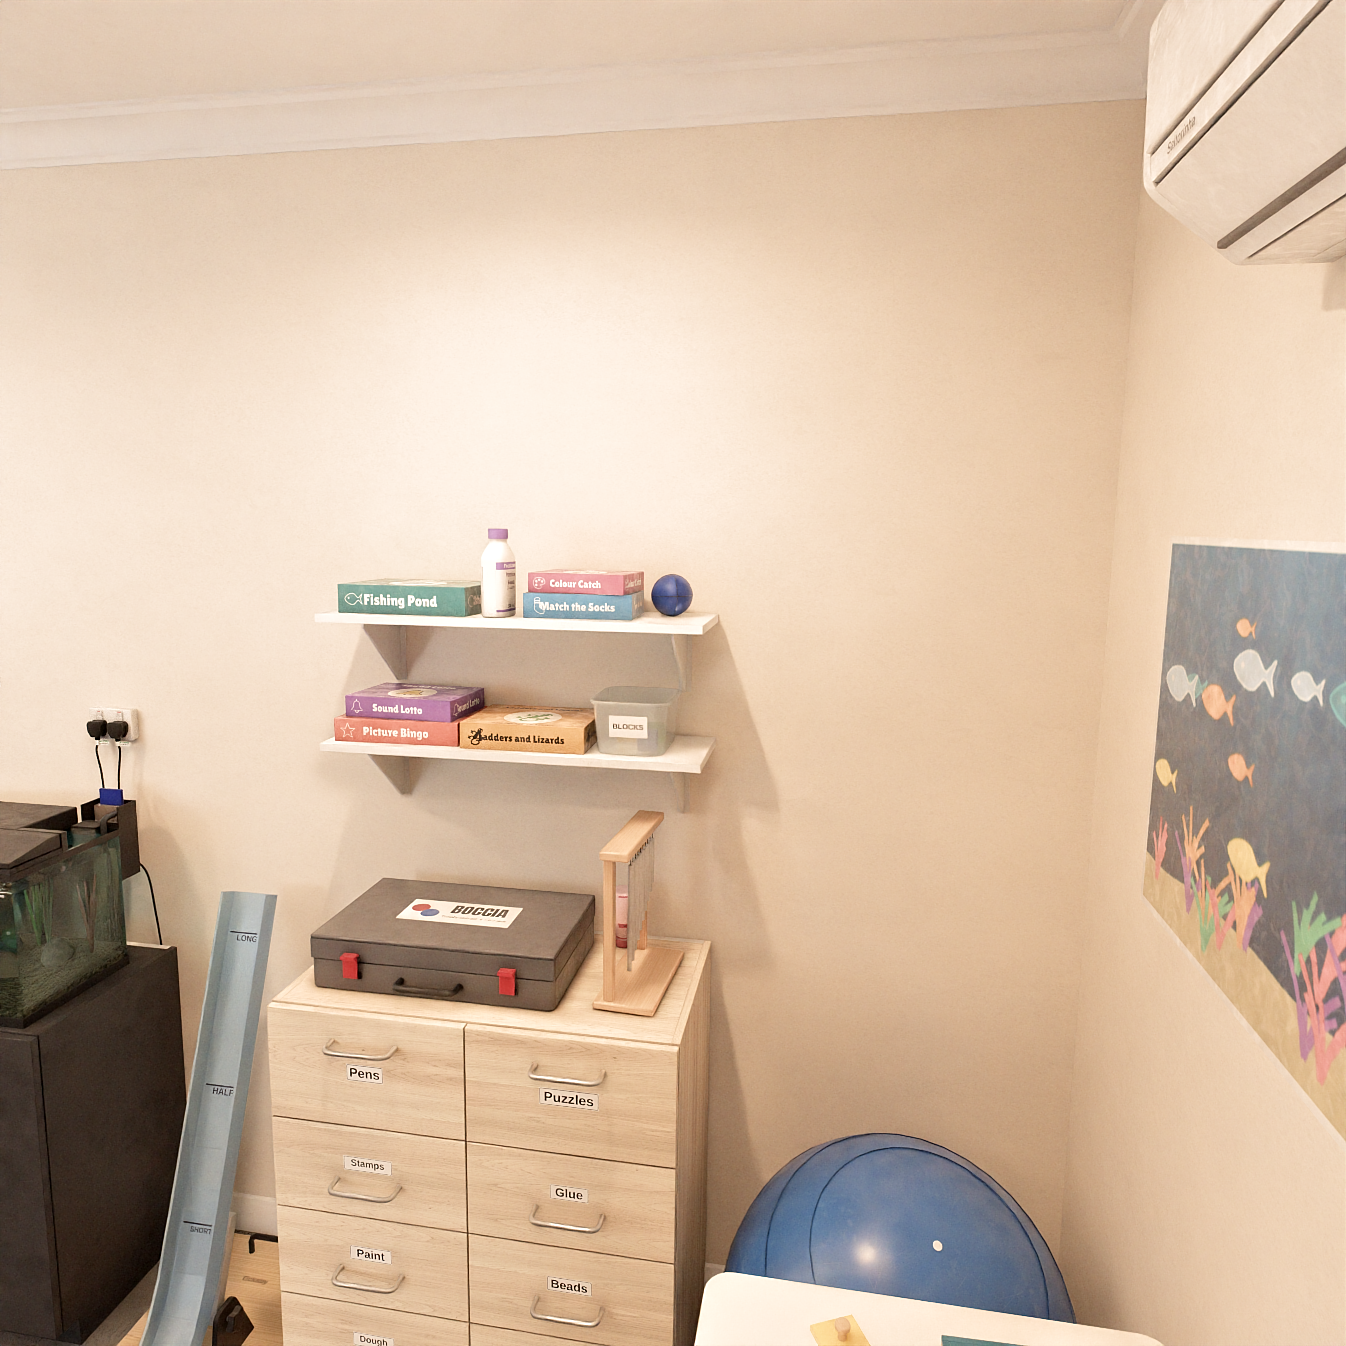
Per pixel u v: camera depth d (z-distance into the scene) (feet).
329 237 6.808
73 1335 6.908
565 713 6.661
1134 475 5.753
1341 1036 3.244
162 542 7.372
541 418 6.708
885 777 6.613
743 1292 4.584
